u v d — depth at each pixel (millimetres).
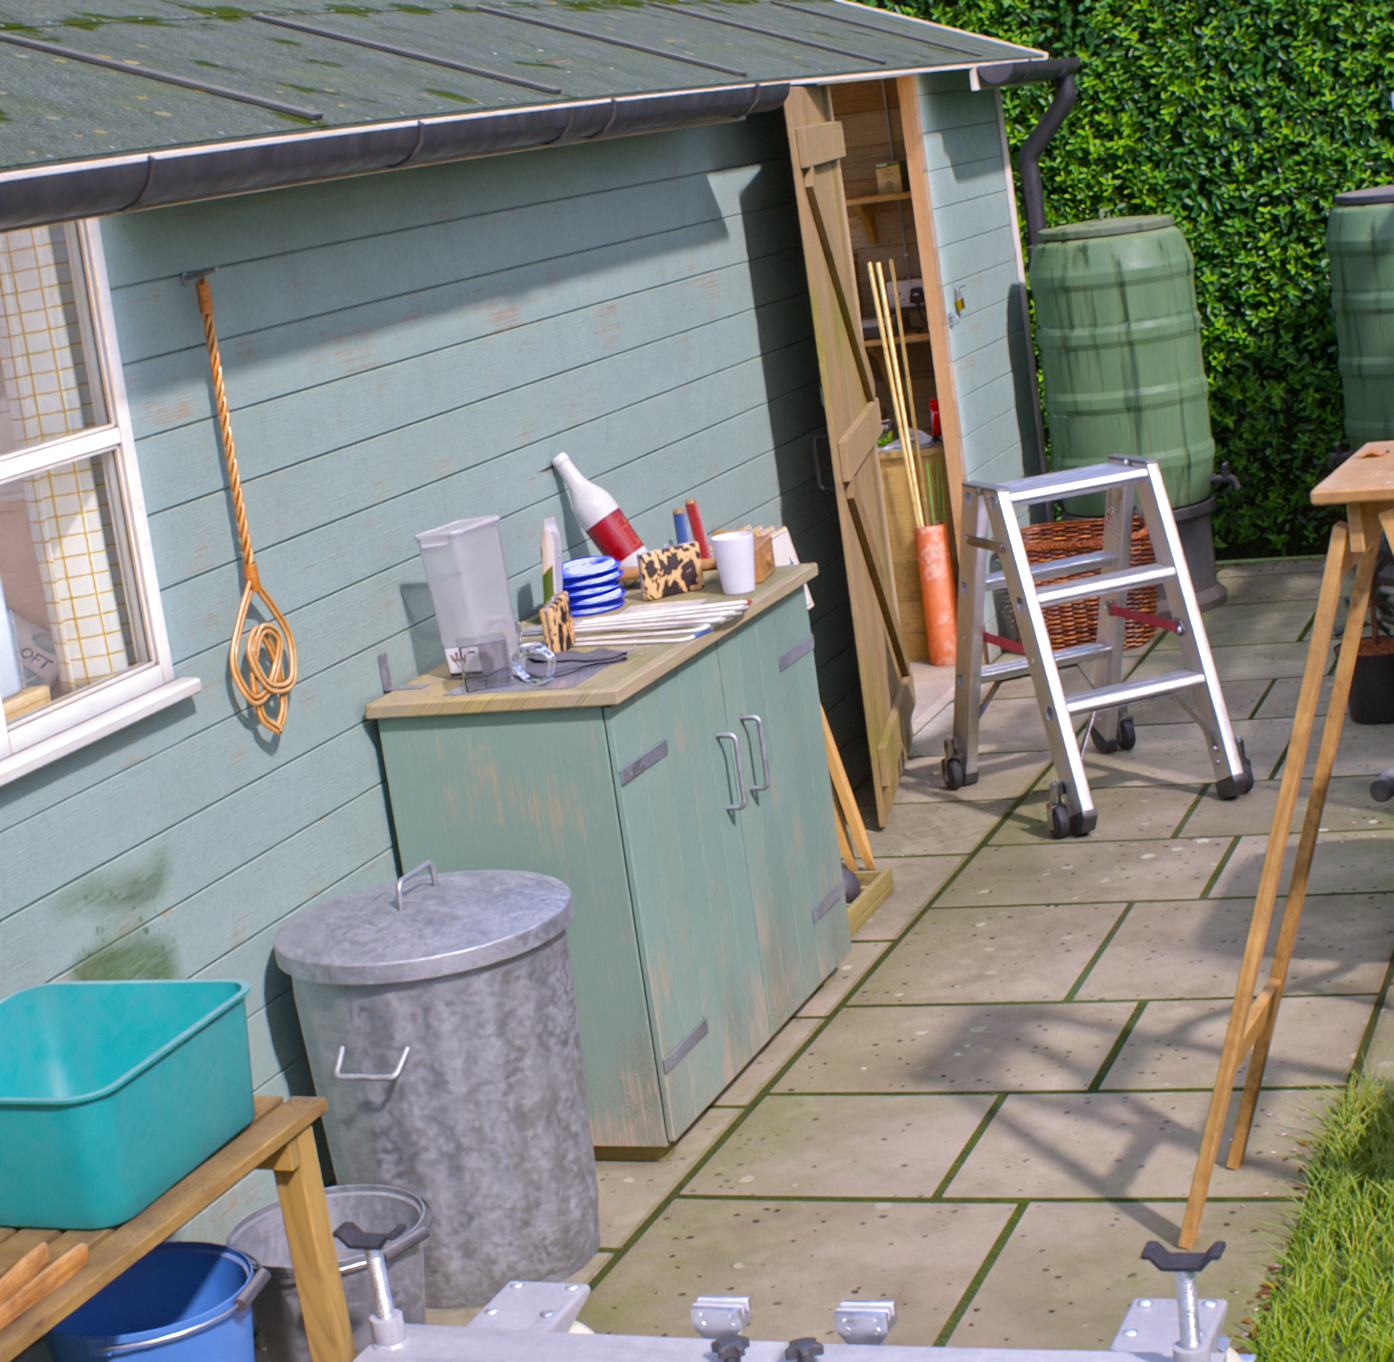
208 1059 3213
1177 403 8147
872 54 7176
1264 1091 4394
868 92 8631
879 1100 4633
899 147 8638
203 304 4004
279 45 4914
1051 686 6048
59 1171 3009
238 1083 3284
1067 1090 4546
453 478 4820
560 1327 3583
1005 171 8505
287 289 4303
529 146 4821
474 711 4366
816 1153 4436
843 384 6417
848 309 6524
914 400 8826
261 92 4329
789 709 5065
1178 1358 3017
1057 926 5440
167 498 3947
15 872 3549
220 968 4011
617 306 5550
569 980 4093
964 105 8124
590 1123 4496
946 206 7883
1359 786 6109
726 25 7068
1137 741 6831
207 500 4050
